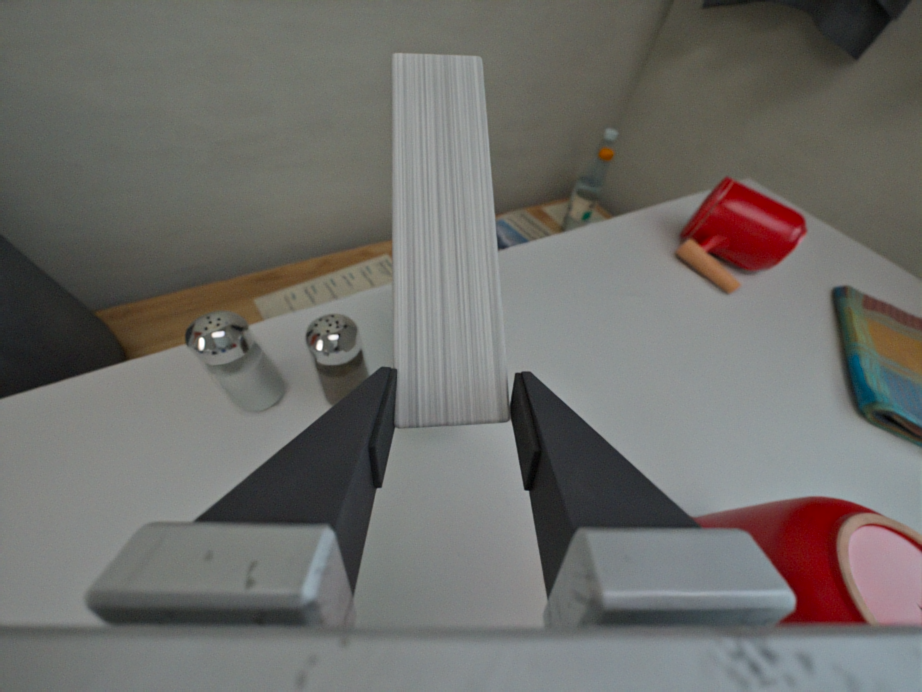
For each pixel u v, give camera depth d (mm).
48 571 189
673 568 51
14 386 382
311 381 280
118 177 512
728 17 720
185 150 530
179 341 590
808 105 669
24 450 222
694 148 858
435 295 113
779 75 688
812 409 342
